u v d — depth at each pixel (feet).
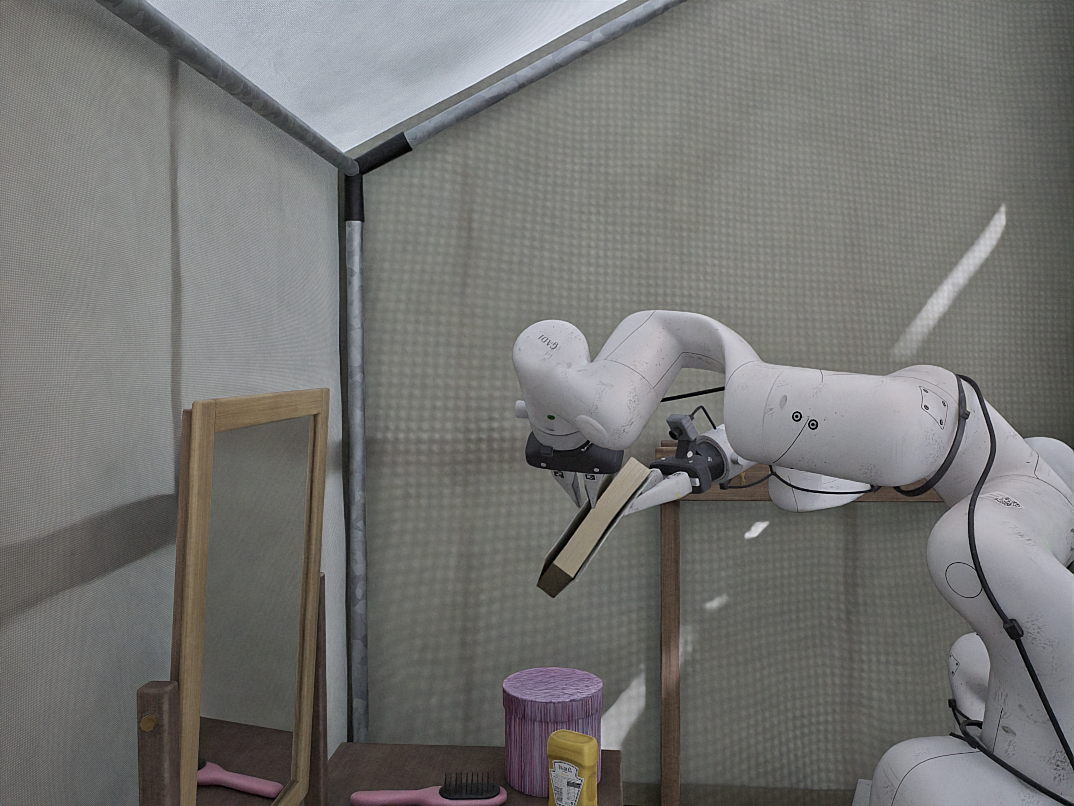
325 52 4.693
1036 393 5.919
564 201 6.096
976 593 2.140
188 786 3.107
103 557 3.288
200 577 3.088
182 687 3.045
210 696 3.307
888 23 5.904
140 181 3.548
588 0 5.716
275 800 4.084
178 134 3.898
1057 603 2.059
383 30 4.741
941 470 2.335
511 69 6.101
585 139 6.063
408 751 5.337
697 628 6.149
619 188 6.074
